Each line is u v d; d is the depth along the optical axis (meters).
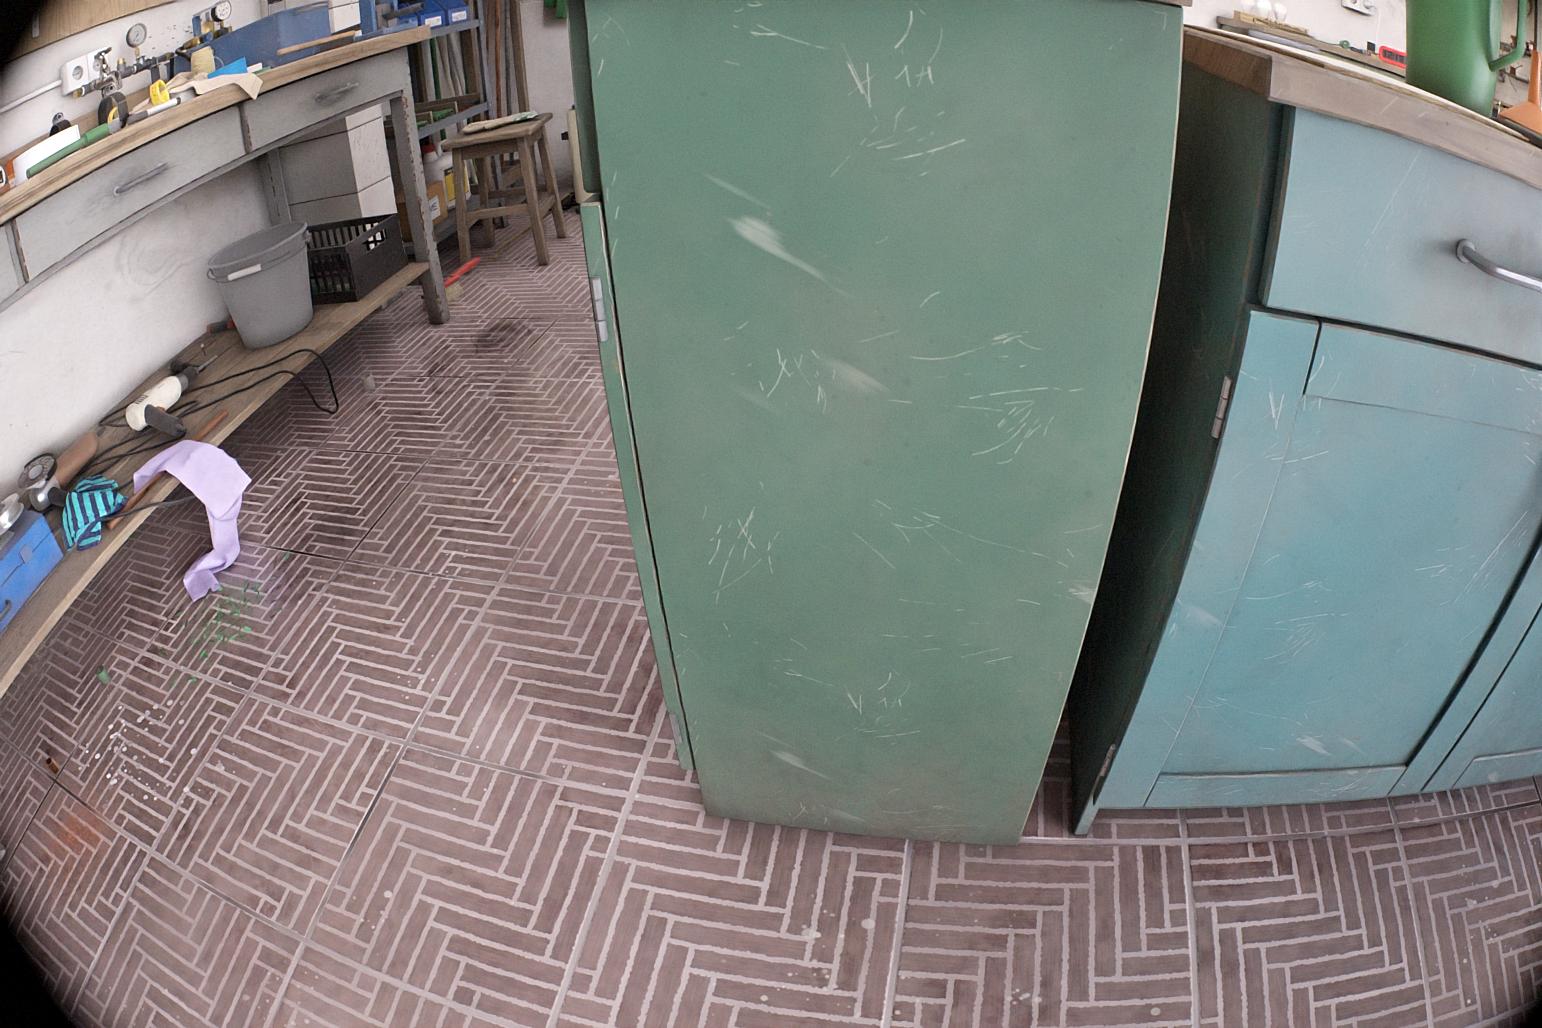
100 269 1.443
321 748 1.009
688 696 0.818
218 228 1.880
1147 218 0.474
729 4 0.441
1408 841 0.789
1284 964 0.699
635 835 0.927
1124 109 0.436
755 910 0.844
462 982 0.745
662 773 1.005
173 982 0.649
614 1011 0.733
